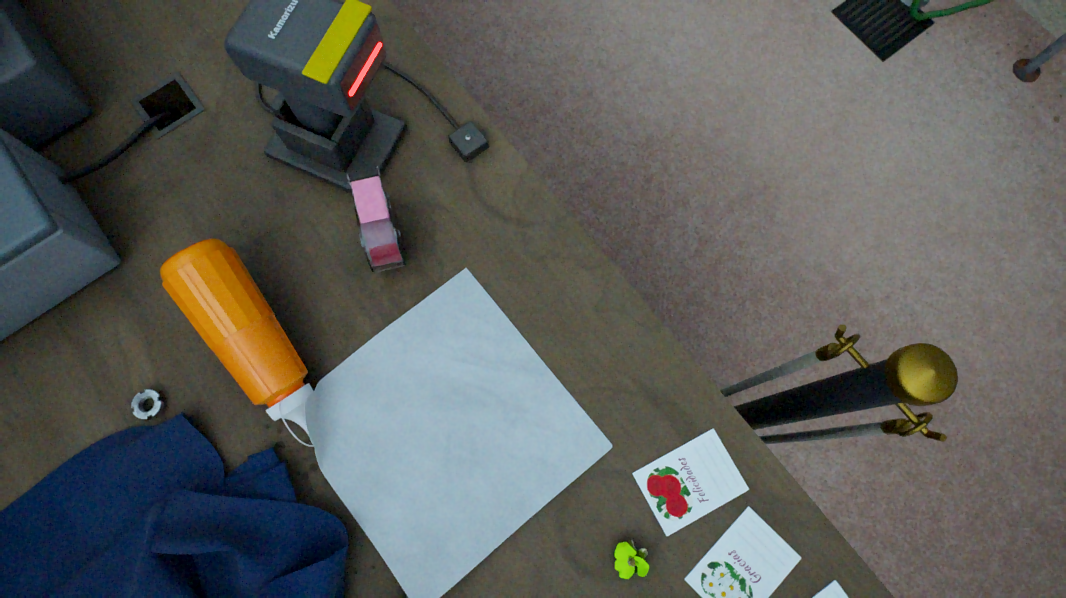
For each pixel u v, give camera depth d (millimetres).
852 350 649
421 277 617
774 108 1679
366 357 595
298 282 615
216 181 641
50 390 587
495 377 592
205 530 526
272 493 551
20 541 551
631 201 1610
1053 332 1532
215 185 639
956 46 1730
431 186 641
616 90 1689
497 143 653
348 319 606
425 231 629
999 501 1434
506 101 1679
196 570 537
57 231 531
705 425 583
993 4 1764
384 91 667
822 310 1542
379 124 642
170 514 529
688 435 581
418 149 651
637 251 1577
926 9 1759
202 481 556
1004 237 1593
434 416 582
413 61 676
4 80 566
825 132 1662
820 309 1543
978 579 1393
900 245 1585
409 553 550
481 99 1680
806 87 1695
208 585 526
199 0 694
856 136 1660
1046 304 1550
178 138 652
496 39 1726
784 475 573
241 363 534
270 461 564
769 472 573
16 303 565
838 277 1564
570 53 1717
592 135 1656
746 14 1751
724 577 550
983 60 1719
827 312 1541
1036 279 1566
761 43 1728
